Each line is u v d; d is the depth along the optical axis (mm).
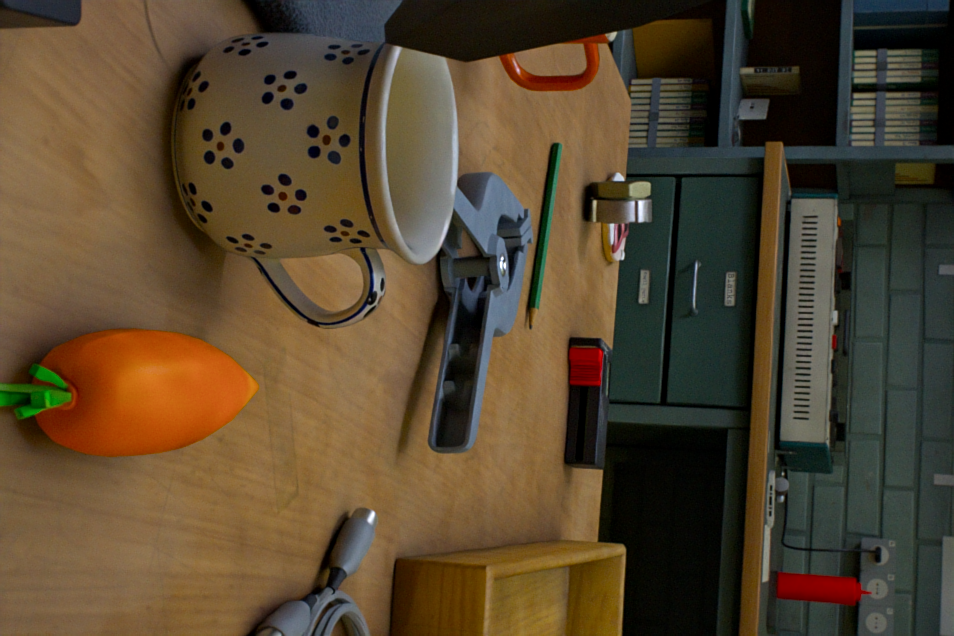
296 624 602
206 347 472
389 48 494
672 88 3236
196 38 533
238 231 517
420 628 759
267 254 532
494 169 938
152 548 513
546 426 1105
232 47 516
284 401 622
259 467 599
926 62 3082
